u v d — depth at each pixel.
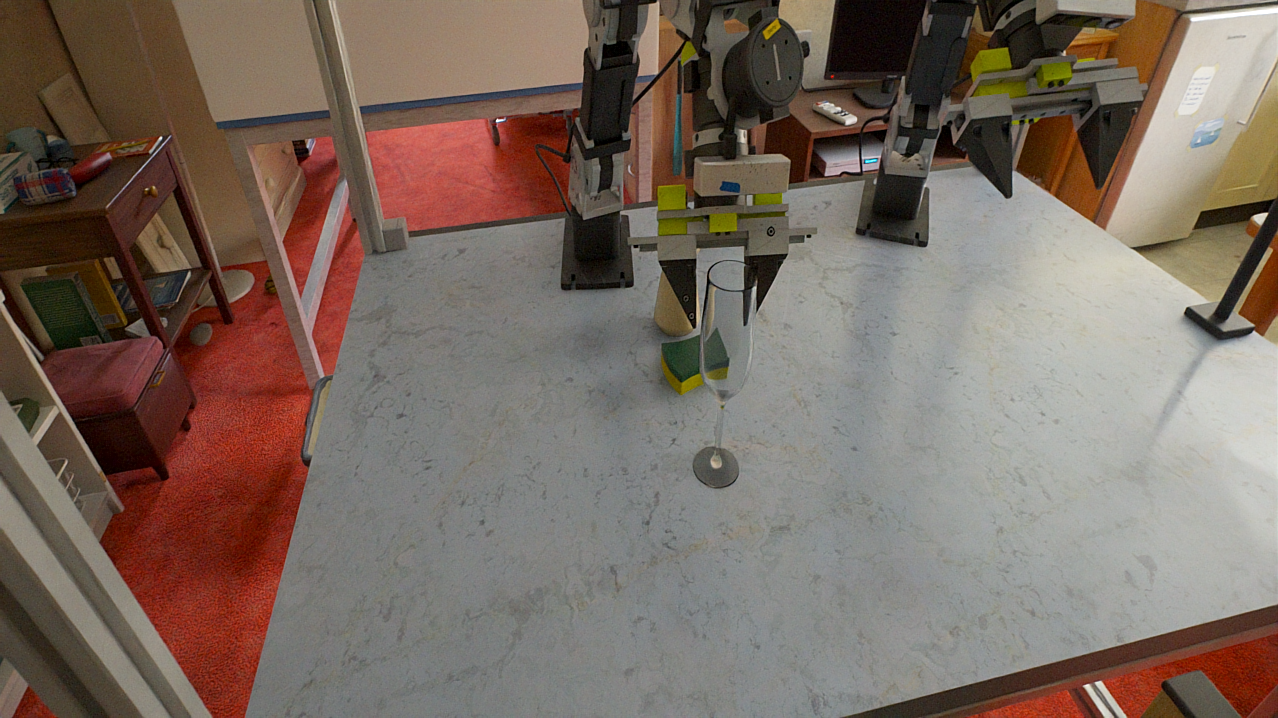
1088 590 0.619
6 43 2.082
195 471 1.982
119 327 2.162
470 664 0.578
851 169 2.477
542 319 0.967
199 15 1.601
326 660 0.584
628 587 0.632
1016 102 0.630
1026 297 0.982
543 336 0.936
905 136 1.066
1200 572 0.630
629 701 0.551
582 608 0.617
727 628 0.598
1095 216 2.690
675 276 0.646
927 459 0.746
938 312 0.958
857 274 1.040
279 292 2.020
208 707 1.454
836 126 2.364
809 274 1.043
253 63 1.680
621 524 0.688
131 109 2.499
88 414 1.773
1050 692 0.625
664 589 0.630
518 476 0.740
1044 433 0.772
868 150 2.514
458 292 1.027
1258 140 2.647
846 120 2.351
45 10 2.285
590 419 0.807
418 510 0.708
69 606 0.316
